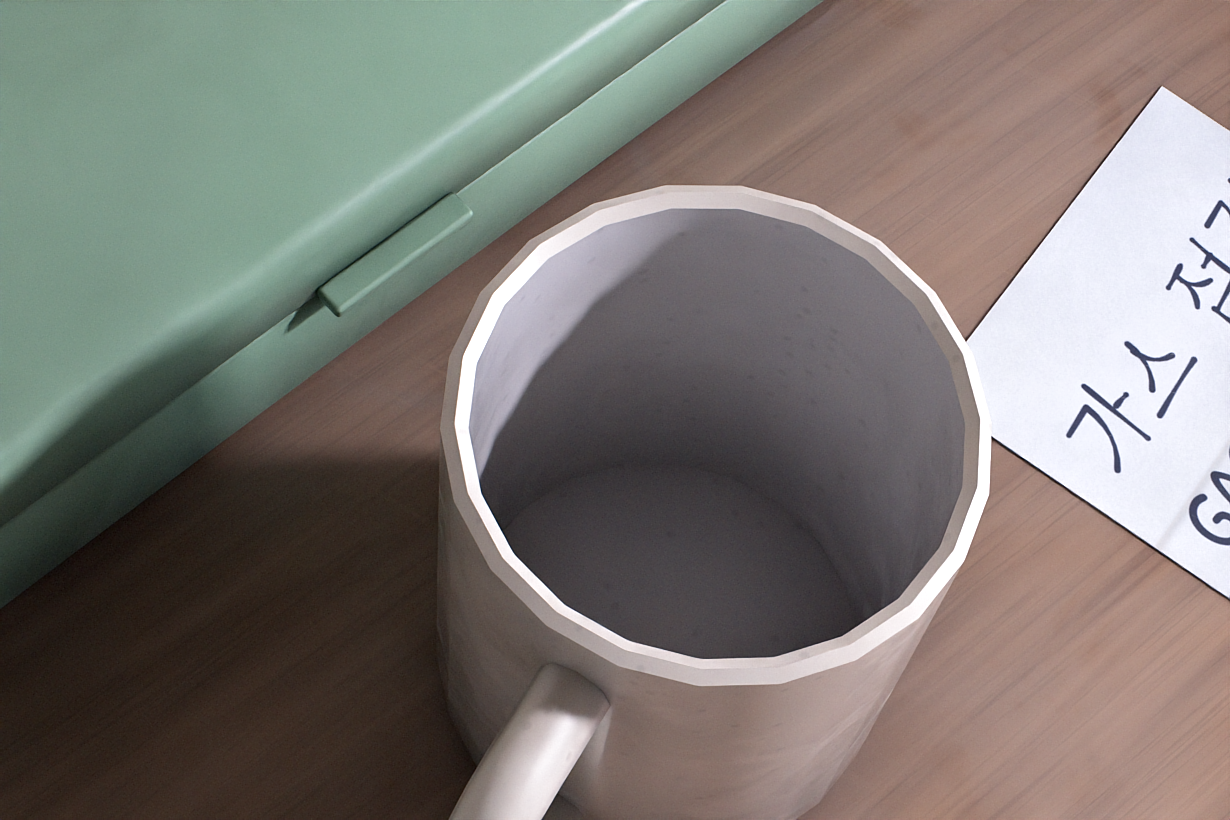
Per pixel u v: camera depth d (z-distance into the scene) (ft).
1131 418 1.767
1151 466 1.757
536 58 1.600
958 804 1.649
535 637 1.347
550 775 1.336
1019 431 1.749
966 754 1.662
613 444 1.642
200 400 1.570
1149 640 1.713
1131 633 1.712
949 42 1.853
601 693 1.359
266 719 1.591
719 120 1.798
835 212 1.787
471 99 1.582
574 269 1.428
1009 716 1.676
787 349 1.535
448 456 1.345
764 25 1.787
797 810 1.589
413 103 1.574
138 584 1.608
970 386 1.408
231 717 1.588
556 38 1.608
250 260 1.519
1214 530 1.748
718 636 1.641
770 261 1.466
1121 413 1.767
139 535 1.619
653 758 1.427
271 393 1.639
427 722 1.609
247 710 1.591
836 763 1.545
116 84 1.545
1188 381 1.785
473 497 1.337
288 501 1.644
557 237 1.398
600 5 1.622
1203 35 1.893
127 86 1.546
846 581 1.662
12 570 1.548
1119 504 1.743
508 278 1.384
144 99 1.544
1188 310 1.806
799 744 1.444
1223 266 1.823
